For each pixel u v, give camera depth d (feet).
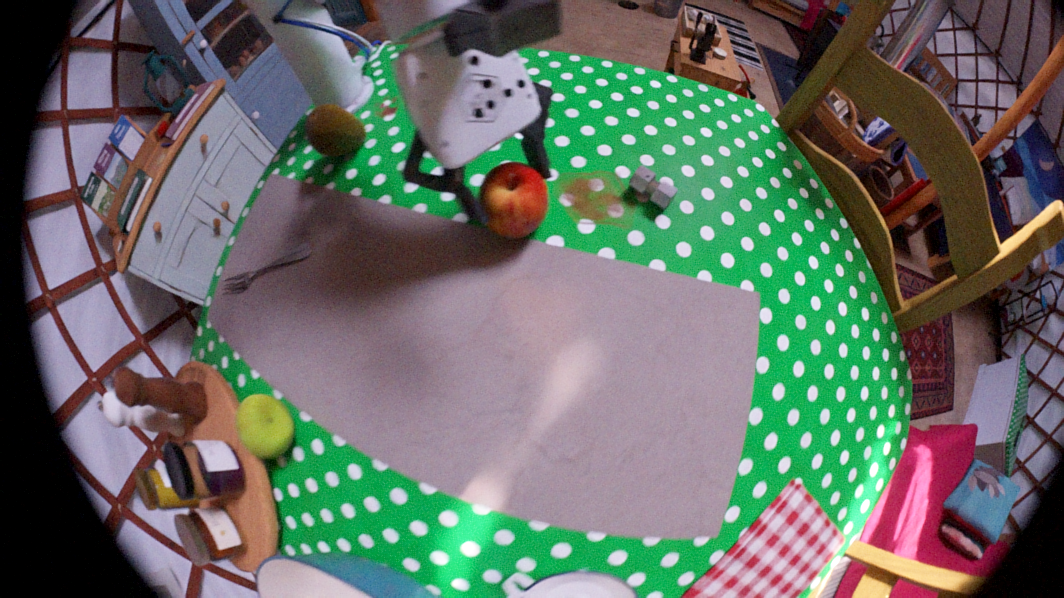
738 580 0.509
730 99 1.459
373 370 0.849
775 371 0.876
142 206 0.944
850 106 2.461
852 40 0.840
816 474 0.682
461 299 0.970
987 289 0.435
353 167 1.209
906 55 2.589
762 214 1.147
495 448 0.774
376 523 0.612
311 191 1.145
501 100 0.745
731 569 0.538
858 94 0.974
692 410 0.828
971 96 3.717
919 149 0.764
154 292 1.545
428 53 0.583
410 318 0.934
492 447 0.774
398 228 1.074
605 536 0.654
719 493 0.697
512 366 0.886
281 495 0.571
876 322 0.929
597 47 5.619
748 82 3.604
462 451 0.762
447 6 0.528
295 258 0.986
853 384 0.822
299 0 0.780
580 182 1.179
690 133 1.321
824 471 0.681
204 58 1.583
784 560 0.517
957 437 1.193
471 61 0.650
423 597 0.381
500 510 0.683
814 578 0.429
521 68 0.749
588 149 1.254
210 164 1.809
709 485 0.713
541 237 1.080
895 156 2.651
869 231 1.143
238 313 0.868
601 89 1.427
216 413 0.564
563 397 0.850
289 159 1.245
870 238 1.143
